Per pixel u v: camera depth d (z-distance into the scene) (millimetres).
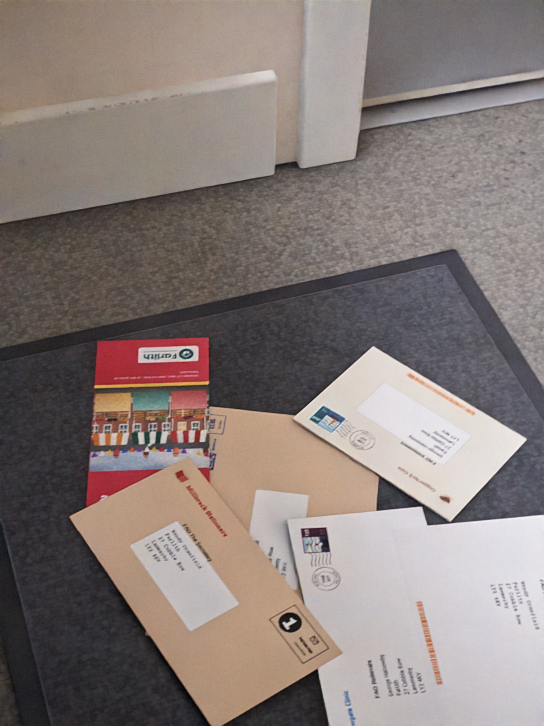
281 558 1020
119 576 1004
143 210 1310
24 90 1209
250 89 1262
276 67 1275
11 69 1189
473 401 1138
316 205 1321
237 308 1215
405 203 1326
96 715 929
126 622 981
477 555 1024
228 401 1132
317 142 1338
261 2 1217
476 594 1000
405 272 1253
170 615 980
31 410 1120
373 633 974
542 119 1427
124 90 1242
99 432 1104
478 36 1395
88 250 1268
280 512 1050
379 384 1144
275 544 1029
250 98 1270
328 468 1082
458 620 984
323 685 942
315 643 963
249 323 1196
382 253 1275
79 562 1016
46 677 949
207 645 963
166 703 937
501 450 1098
